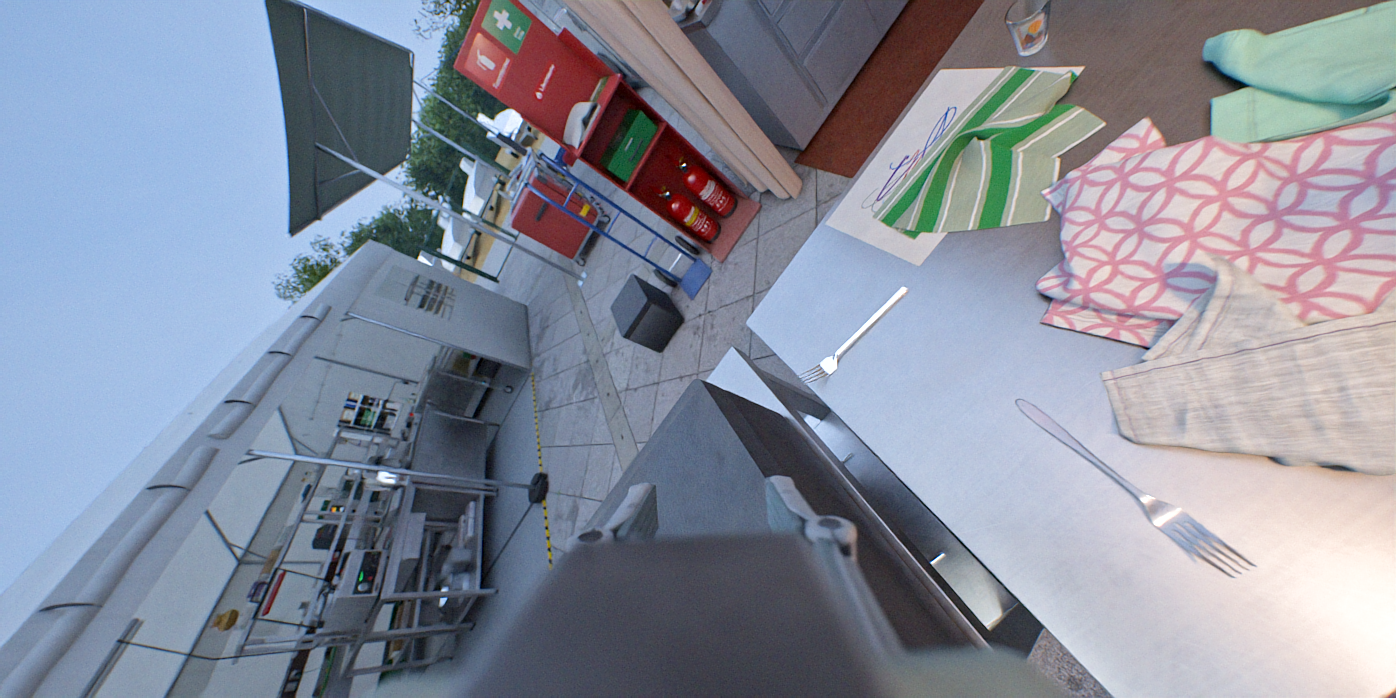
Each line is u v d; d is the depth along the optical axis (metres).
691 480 0.427
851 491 0.475
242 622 2.559
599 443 2.809
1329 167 0.262
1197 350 0.285
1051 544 0.325
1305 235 0.262
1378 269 0.229
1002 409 0.384
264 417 2.296
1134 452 0.305
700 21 1.520
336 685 3.714
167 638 3.451
